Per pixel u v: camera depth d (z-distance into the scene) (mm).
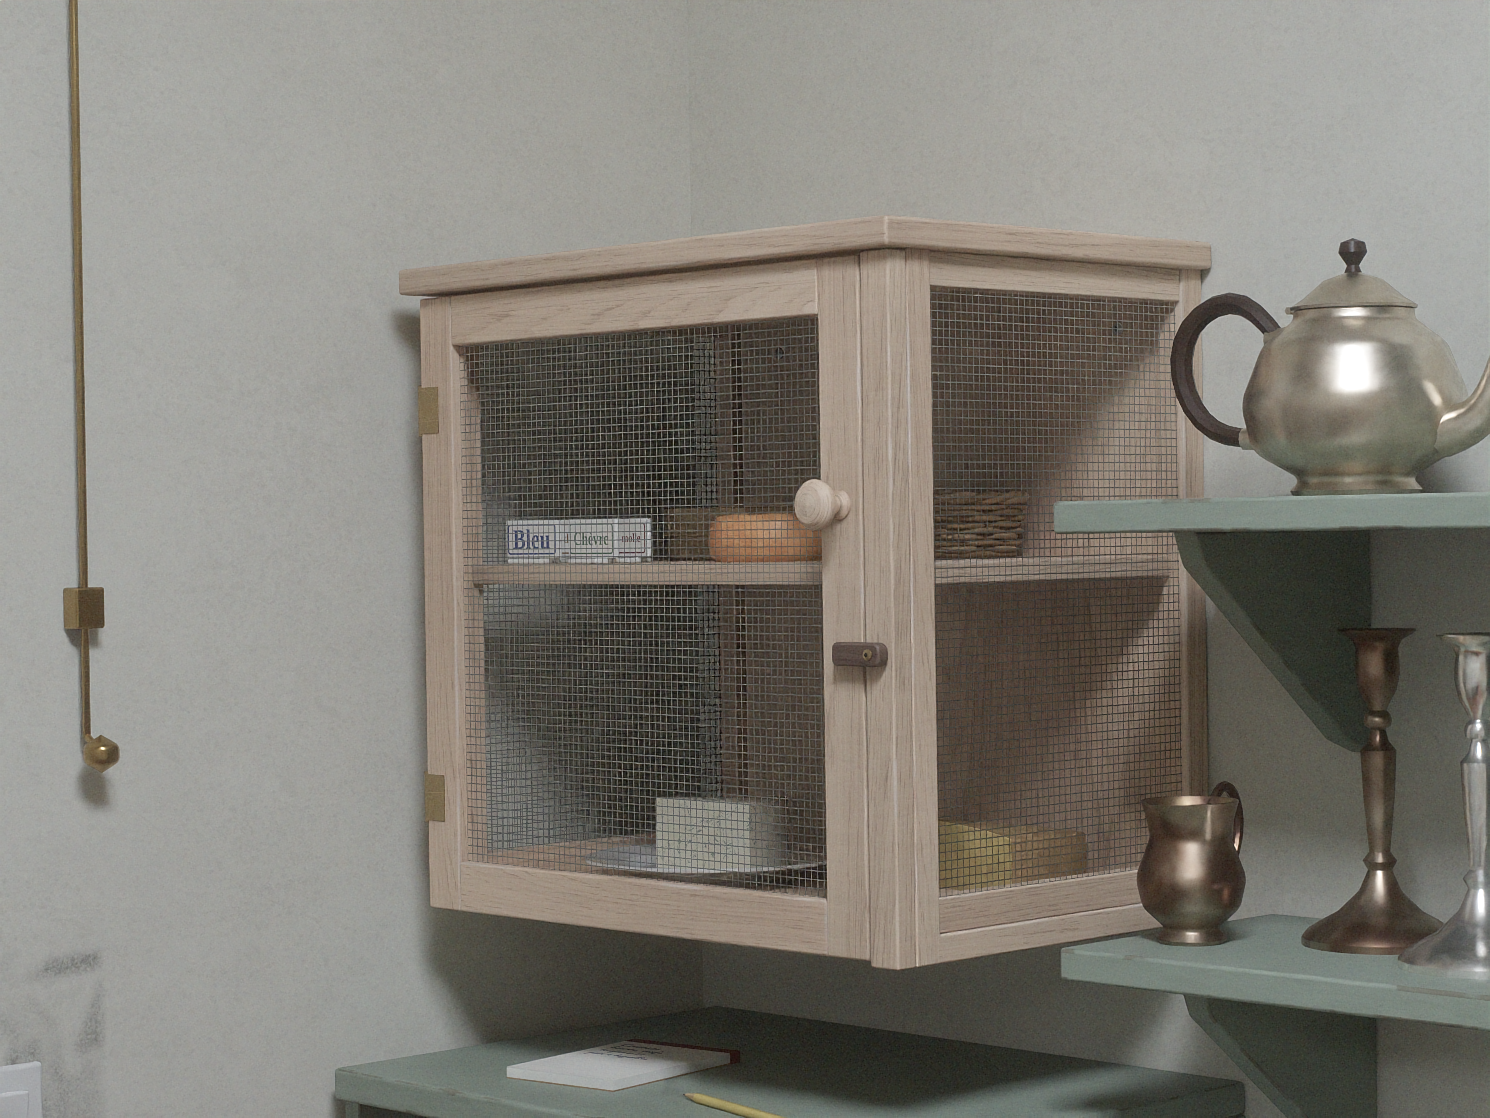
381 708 2457
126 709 2294
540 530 2414
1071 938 2189
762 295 2146
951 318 2458
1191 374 2132
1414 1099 2178
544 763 2574
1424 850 2169
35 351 2242
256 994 2373
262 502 2379
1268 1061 2107
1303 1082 2135
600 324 2267
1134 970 2047
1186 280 2283
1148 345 2317
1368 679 2074
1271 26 2249
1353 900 2081
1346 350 1992
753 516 2298
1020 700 2414
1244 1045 2089
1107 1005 2375
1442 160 2148
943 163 2480
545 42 2578
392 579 2465
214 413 2349
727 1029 2550
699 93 2681
